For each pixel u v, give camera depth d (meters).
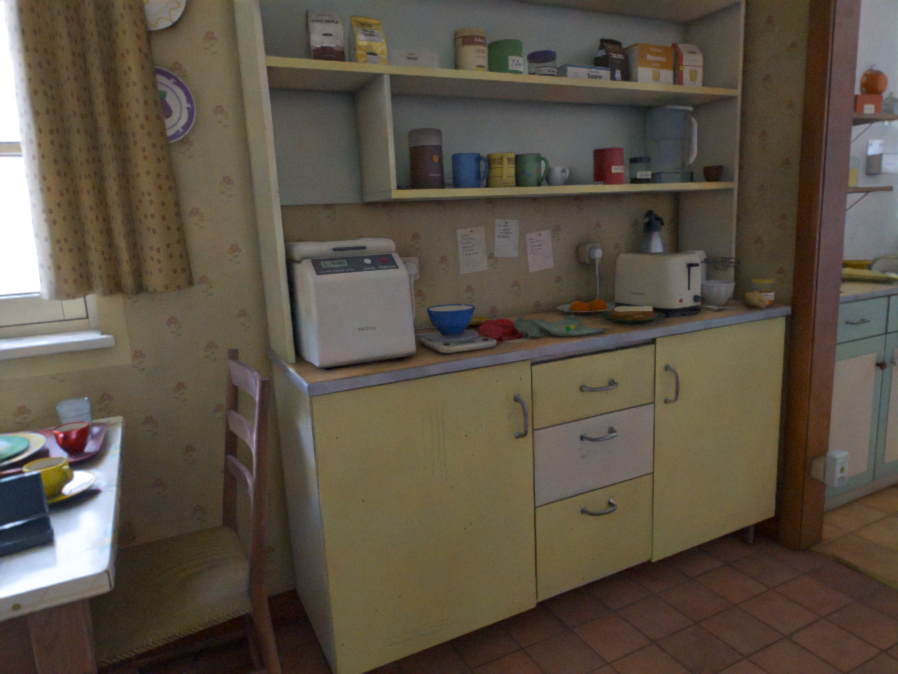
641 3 1.963
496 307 2.038
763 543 2.187
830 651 1.647
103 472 1.162
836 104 1.858
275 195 1.431
